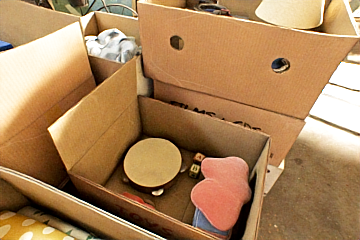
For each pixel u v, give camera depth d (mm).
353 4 1753
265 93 598
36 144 549
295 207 899
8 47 713
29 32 671
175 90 730
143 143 777
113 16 935
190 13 533
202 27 545
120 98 629
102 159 646
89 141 559
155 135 844
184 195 696
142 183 665
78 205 405
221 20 516
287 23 605
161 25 584
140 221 532
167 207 666
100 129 589
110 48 826
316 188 965
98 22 984
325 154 1105
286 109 606
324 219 872
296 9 589
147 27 604
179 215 650
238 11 838
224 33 533
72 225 523
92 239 493
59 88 564
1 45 703
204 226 535
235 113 689
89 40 818
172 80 694
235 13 847
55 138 433
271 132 679
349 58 1860
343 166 1057
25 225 476
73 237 471
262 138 636
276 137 683
